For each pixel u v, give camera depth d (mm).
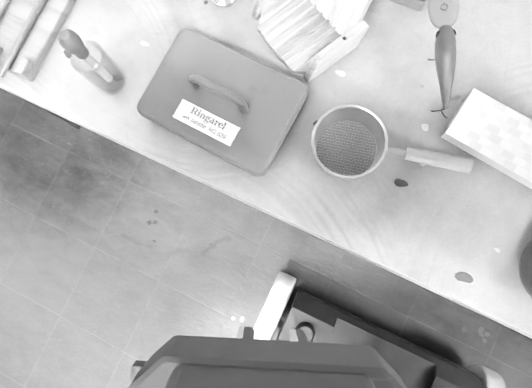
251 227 1260
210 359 176
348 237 441
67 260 1309
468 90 448
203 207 1285
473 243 426
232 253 1255
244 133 441
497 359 1137
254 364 175
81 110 495
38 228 1334
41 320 1292
